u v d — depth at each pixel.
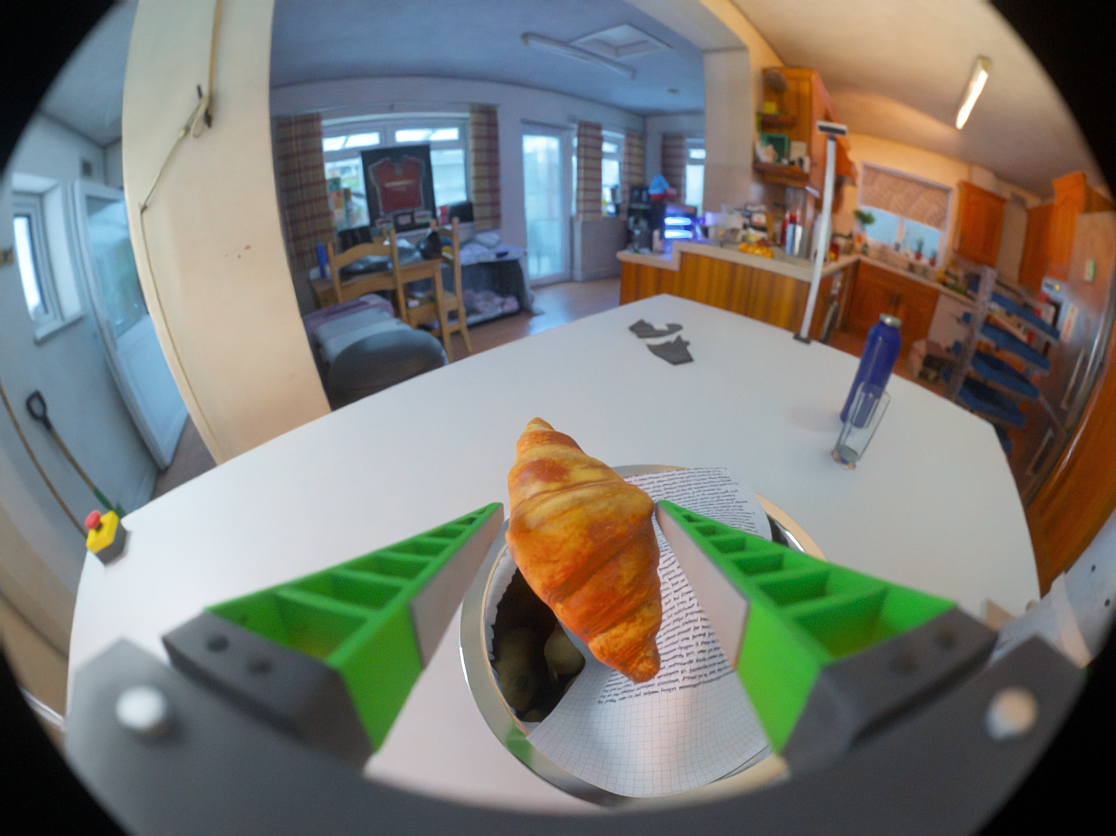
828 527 0.384
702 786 0.115
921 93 0.904
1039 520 0.564
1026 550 0.216
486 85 2.569
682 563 0.101
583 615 0.116
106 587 0.225
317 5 0.743
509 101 2.804
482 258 2.820
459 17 1.286
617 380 0.734
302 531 0.404
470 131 2.659
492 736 0.222
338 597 0.068
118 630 0.184
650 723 0.151
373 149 2.392
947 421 0.560
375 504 0.455
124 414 1.187
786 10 0.826
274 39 0.868
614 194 4.297
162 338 0.430
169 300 0.417
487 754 0.208
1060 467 0.486
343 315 1.507
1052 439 0.567
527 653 0.249
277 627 0.052
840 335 3.118
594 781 0.125
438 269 2.148
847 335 3.138
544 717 0.189
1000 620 0.159
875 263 2.568
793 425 0.583
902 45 0.578
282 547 0.377
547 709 0.205
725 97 1.499
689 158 4.011
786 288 1.161
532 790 0.181
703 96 2.743
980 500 0.344
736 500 0.301
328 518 0.428
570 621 0.119
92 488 0.670
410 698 0.246
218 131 0.340
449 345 2.447
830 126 0.580
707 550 0.084
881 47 0.717
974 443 0.476
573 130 3.618
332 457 0.539
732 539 0.091
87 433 0.763
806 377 0.744
